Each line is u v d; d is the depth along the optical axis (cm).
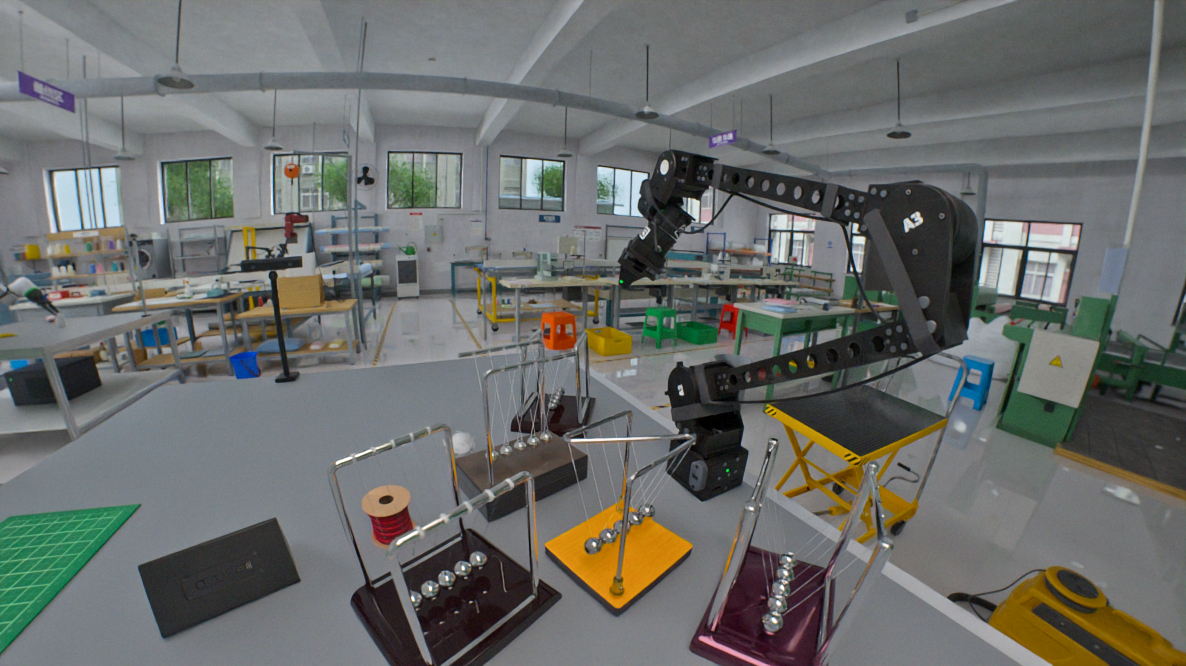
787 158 632.3
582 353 423.1
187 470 45.4
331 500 46.5
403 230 799.8
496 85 399.7
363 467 55.9
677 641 29.8
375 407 78.5
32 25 149.3
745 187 43.6
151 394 69.4
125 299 253.2
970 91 341.8
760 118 648.9
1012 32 223.8
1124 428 181.6
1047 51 227.9
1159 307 336.1
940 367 384.4
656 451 66.7
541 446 59.0
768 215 1210.7
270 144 466.3
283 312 307.1
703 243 1172.9
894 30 246.9
